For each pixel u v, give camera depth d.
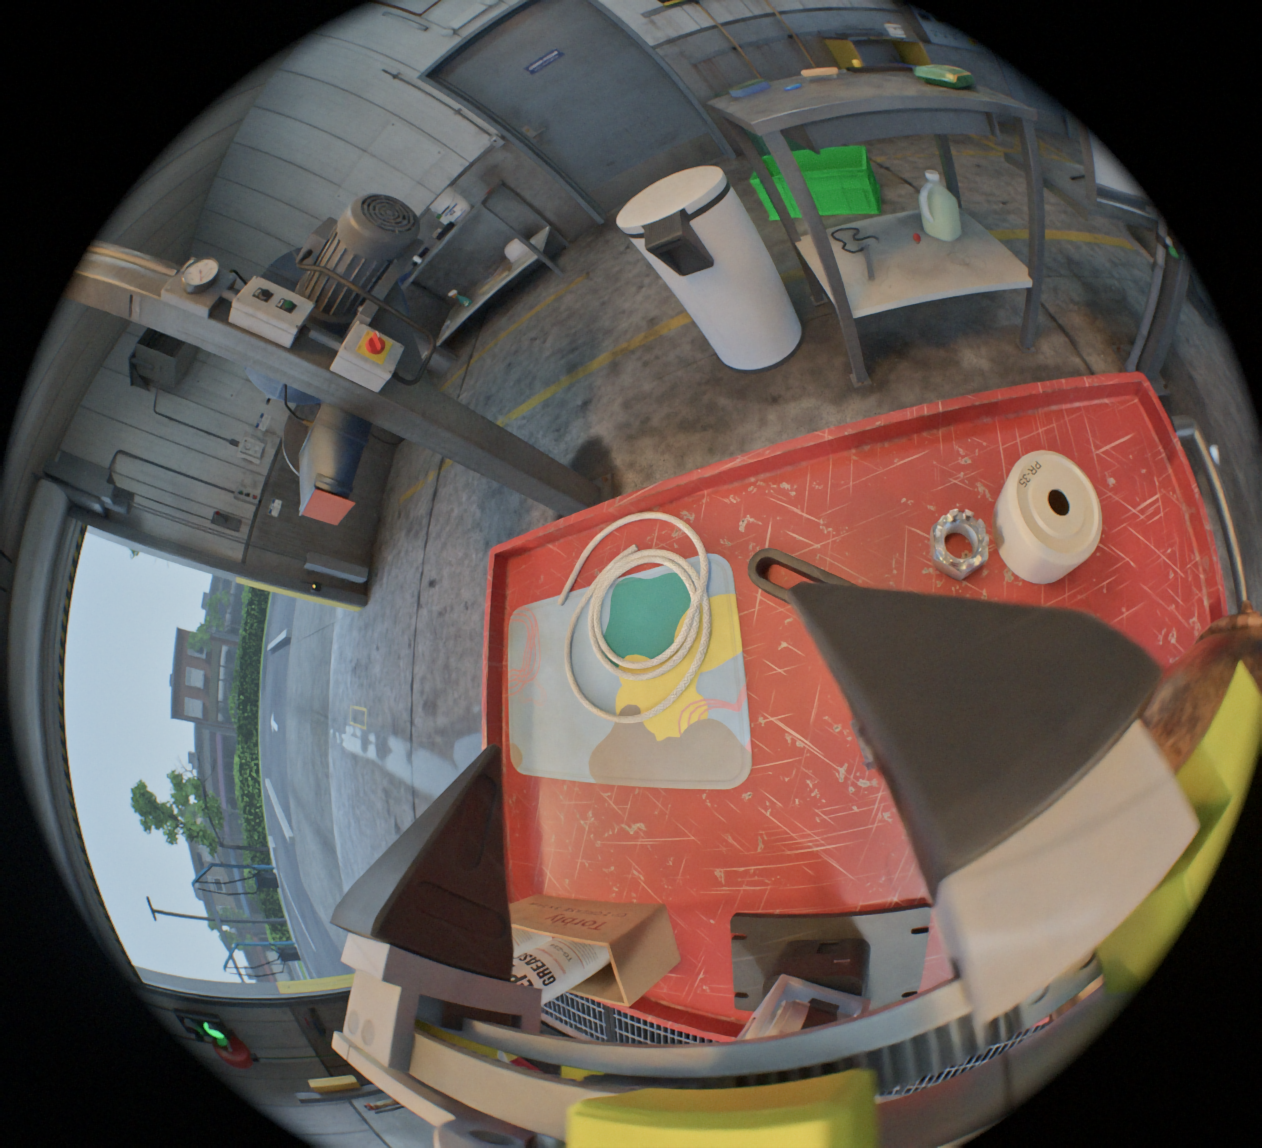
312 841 3.614
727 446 1.267
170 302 0.235
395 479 3.201
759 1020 0.137
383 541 2.989
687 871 0.318
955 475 0.261
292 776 4.657
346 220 0.494
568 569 0.491
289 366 0.598
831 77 0.252
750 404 1.249
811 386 1.128
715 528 0.388
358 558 3.022
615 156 1.840
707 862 0.310
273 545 2.332
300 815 4.164
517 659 0.507
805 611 0.062
